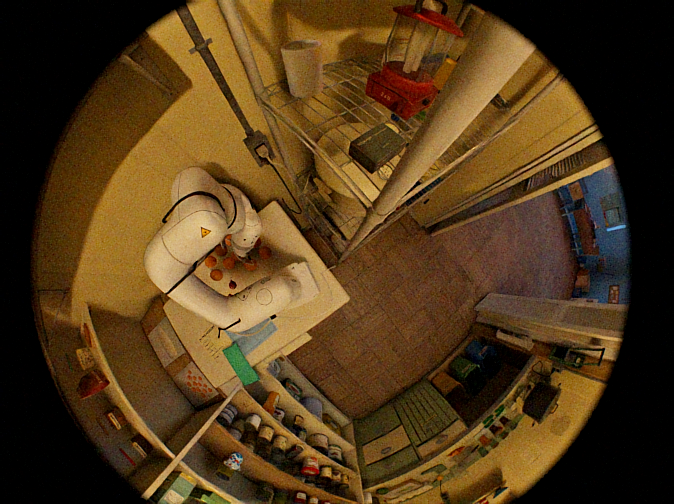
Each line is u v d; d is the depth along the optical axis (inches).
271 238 24.35
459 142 25.61
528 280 60.46
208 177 9.40
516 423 19.62
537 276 60.54
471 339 57.07
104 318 13.85
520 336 32.71
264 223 24.45
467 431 24.20
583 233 41.36
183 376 24.31
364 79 15.13
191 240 7.68
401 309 60.13
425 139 3.60
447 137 3.13
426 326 59.80
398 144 8.66
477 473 15.00
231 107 10.35
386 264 60.85
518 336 33.43
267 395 41.79
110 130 3.24
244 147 16.43
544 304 29.54
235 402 29.49
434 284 60.52
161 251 7.25
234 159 17.01
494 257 61.00
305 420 41.38
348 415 58.04
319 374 59.02
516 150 15.46
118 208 8.85
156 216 14.29
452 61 6.04
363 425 51.59
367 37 8.24
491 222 61.73
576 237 58.25
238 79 8.38
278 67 9.22
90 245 7.18
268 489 14.91
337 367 59.16
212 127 11.32
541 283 60.33
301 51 5.79
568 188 45.65
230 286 22.93
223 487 11.38
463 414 43.02
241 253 20.30
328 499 16.65
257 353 23.59
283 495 15.03
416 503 16.21
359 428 51.03
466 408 44.53
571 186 41.86
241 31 3.55
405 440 35.04
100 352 7.88
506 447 16.04
